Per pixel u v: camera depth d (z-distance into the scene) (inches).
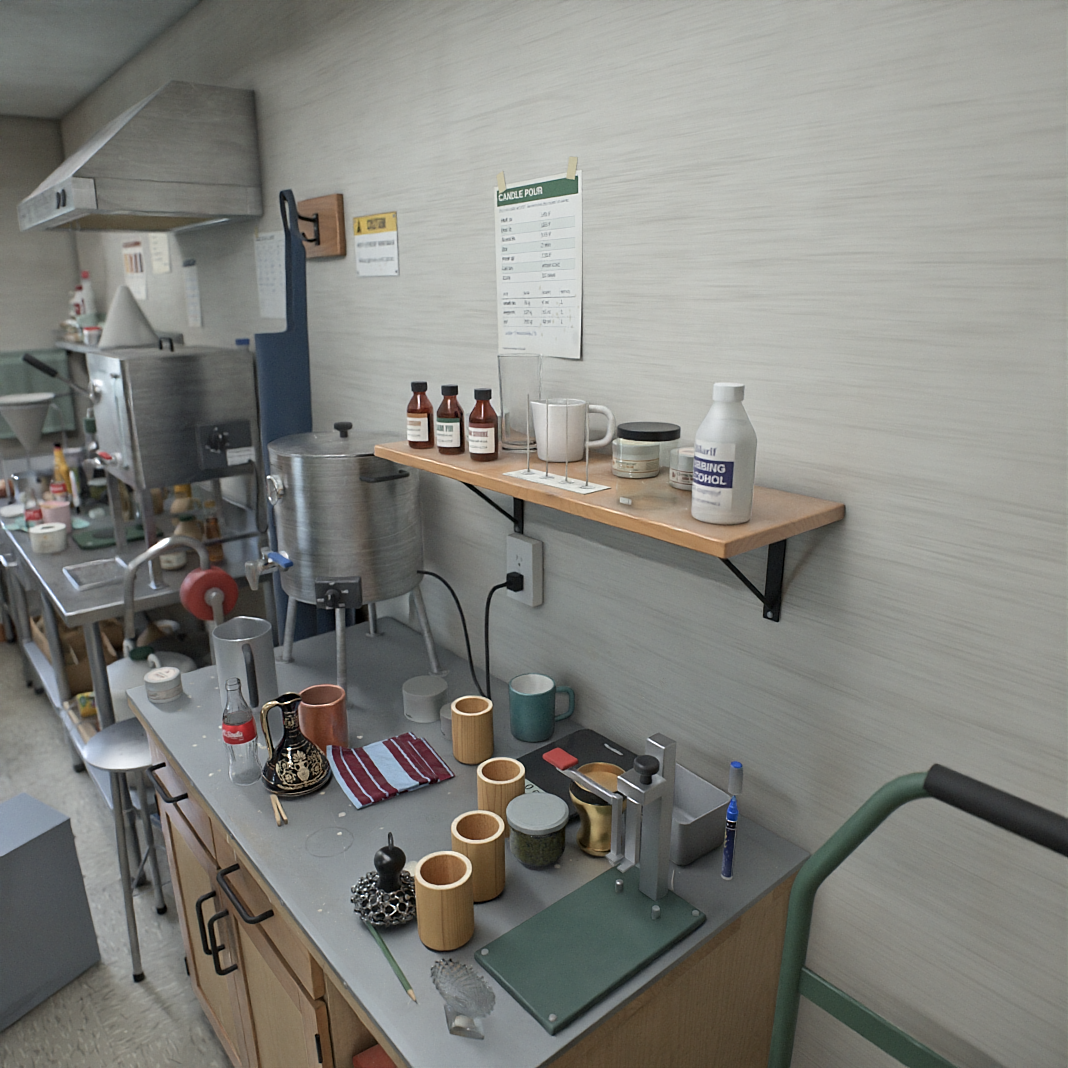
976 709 35.38
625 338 47.21
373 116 62.87
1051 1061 35.39
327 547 57.29
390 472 57.53
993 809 27.87
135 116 71.78
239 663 57.14
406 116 59.53
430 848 44.32
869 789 40.33
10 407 114.17
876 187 34.40
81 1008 72.64
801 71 35.89
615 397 48.73
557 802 43.68
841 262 36.30
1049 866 34.07
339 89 65.97
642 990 35.38
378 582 58.92
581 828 44.08
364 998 34.62
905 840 39.27
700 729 48.53
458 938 37.05
